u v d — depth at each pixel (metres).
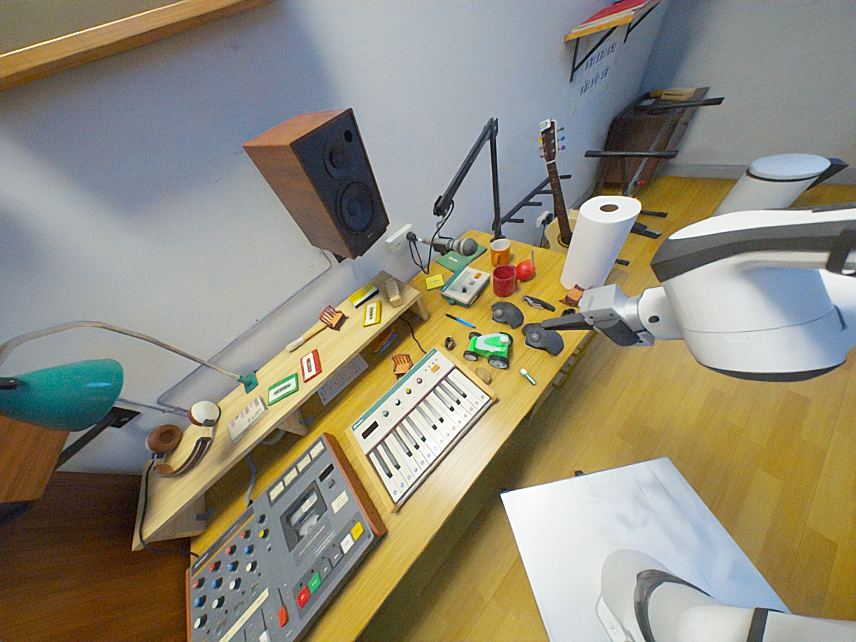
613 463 1.023
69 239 0.448
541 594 0.438
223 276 0.636
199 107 0.476
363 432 0.649
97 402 0.362
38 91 0.366
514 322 0.758
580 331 0.702
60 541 0.501
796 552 0.761
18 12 0.306
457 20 0.723
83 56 0.352
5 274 0.421
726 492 0.880
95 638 0.450
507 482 1.091
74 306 0.490
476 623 0.867
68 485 0.571
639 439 1.046
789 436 0.919
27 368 0.488
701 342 0.251
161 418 0.699
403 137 0.783
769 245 0.180
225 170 0.543
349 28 0.569
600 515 0.477
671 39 1.613
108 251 0.486
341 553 0.489
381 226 0.624
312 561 0.500
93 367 0.373
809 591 0.715
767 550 0.779
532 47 0.962
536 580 0.450
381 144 0.747
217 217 0.572
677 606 0.283
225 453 0.624
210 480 0.589
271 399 0.681
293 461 0.720
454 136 0.915
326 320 0.790
